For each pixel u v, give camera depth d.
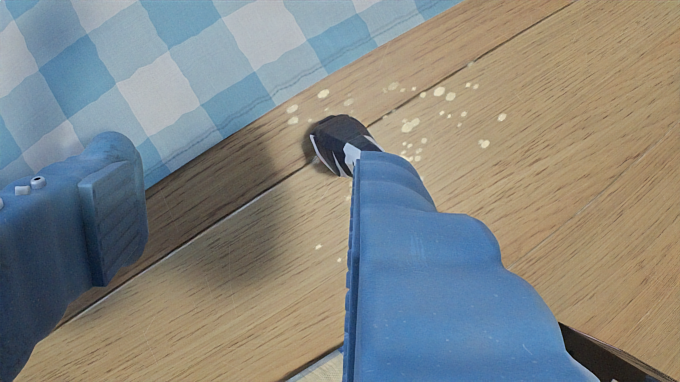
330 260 0.289
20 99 0.237
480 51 0.293
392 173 0.114
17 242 0.083
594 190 0.326
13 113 0.237
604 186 0.328
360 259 0.065
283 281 0.284
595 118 0.319
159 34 0.250
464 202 0.303
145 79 0.252
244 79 0.264
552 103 0.309
